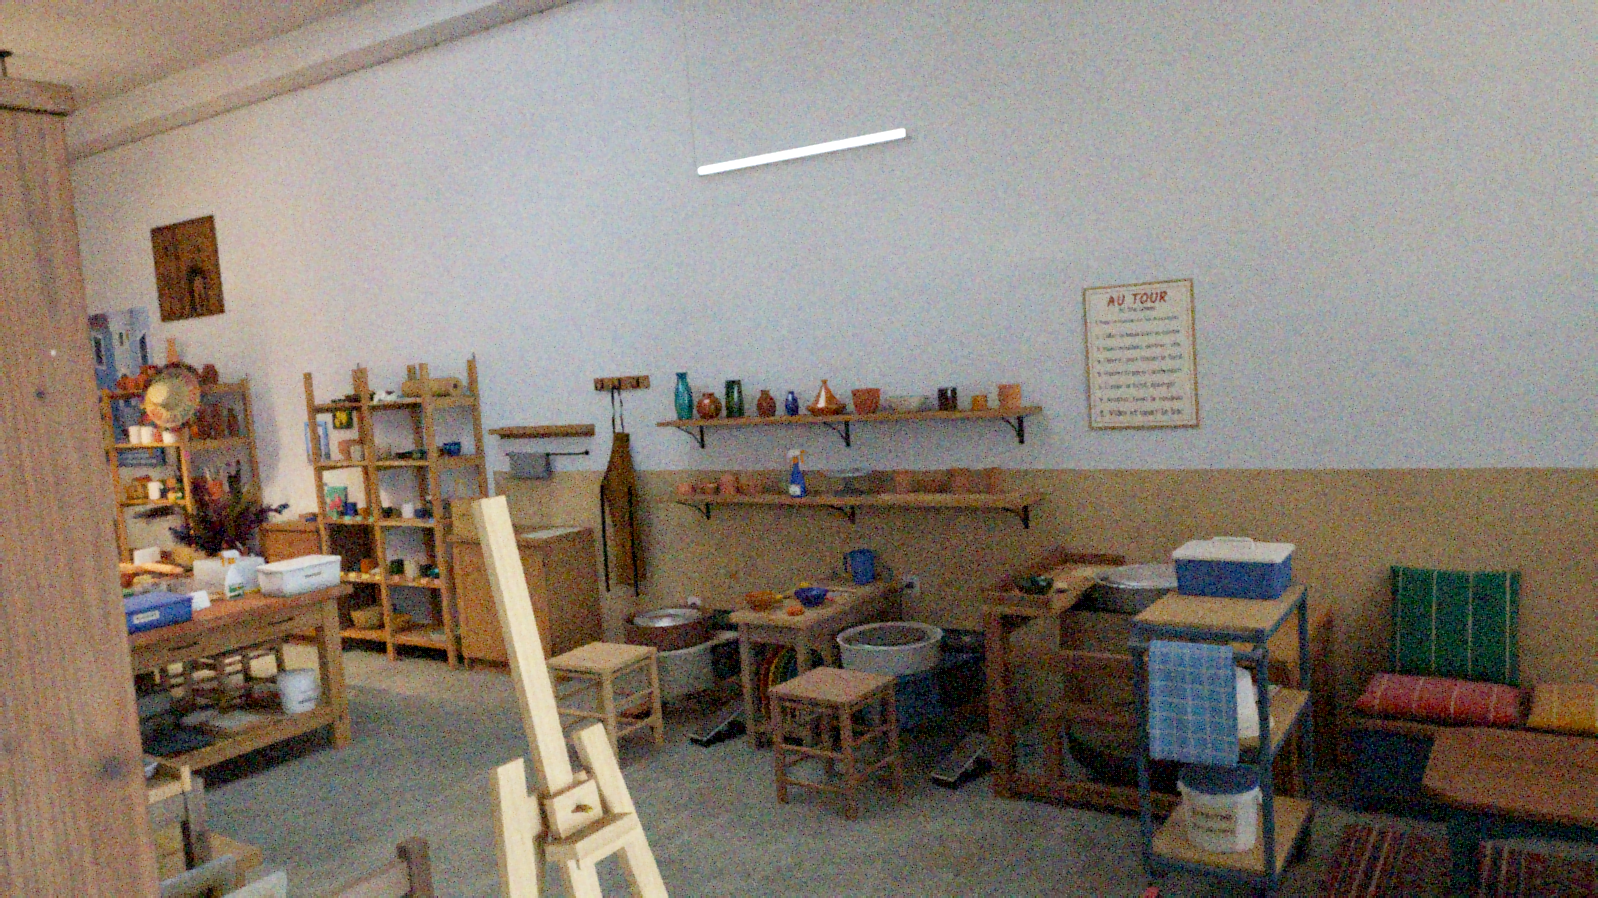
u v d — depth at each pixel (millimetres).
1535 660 3989
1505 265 3908
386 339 7263
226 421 8383
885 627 4863
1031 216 4819
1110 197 4627
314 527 7233
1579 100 3745
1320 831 3793
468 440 6939
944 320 5096
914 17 5013
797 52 5360
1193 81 4401
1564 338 3839
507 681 6345
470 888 3834
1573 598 3907
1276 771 3686
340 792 4819
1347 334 4203
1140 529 4711
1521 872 3420
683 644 5239
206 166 8159
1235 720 3089
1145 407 4633
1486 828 2939
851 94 5227
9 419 1307
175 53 7293
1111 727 4040
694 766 4819
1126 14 4512
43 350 1337
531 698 1420
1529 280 3875
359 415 7438
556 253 6361
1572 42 3738
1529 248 3865
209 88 7561
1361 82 4087
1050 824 3999
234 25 6819
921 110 5044
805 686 4338
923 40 5002
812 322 5481
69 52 7110
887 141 5125
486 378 6790
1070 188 4714
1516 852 3545
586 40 6067
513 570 1442
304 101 7455
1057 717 4110
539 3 6096
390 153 7042
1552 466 3898
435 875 3953
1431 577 4071
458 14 6199
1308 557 4363
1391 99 4041
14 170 1315
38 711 1328
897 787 4392
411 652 7174
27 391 1323
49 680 1338
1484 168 3911
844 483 5483
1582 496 3861
